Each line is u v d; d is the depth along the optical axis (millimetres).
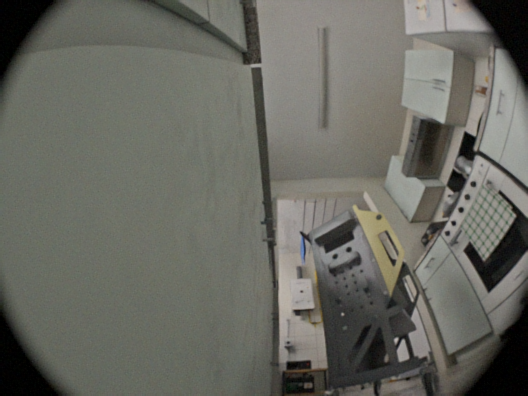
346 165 2493
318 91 1979
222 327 151
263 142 752
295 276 3154
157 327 66
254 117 498
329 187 2432
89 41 58
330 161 2476
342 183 2486
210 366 110
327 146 2360
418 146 1401
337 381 488
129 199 61
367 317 634
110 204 52
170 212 91
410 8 739
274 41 1685
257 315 391
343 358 572
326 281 904
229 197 212
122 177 58
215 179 165
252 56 566
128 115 59
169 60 82
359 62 1729
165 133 86
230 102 224
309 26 1557
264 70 1880
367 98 1960
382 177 2540
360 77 1828
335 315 741
